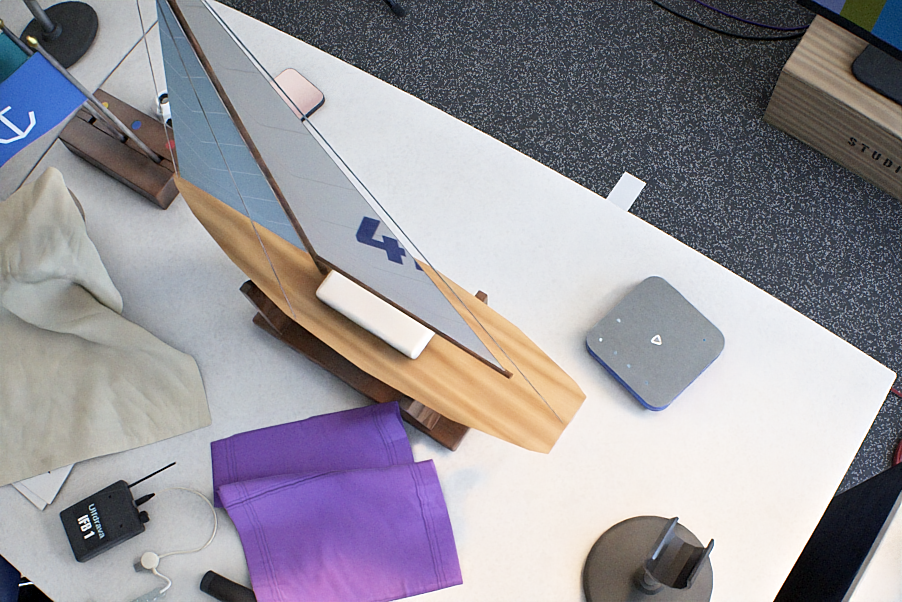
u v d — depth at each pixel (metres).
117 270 1.030
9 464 0.971
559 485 0.959
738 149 1.882
